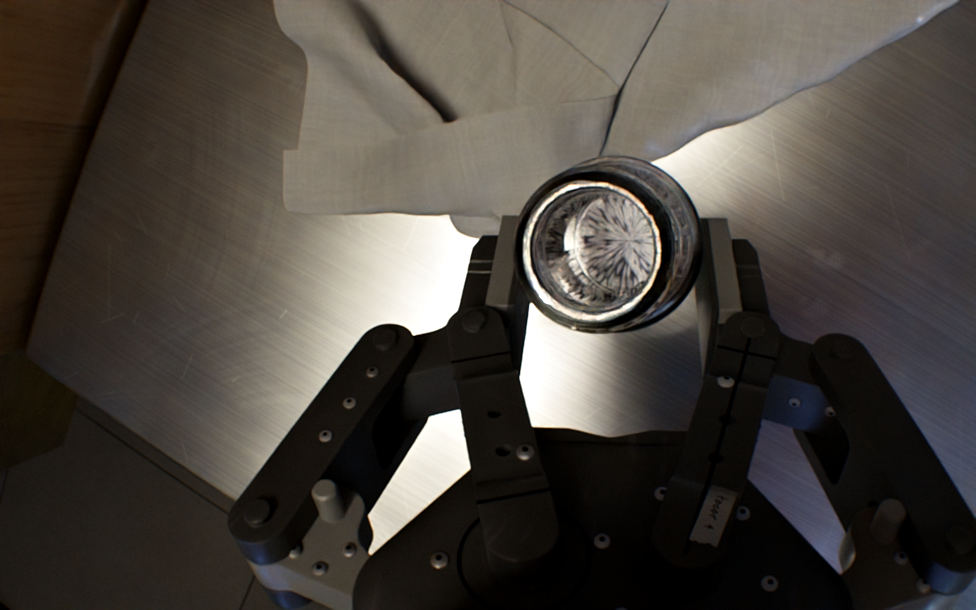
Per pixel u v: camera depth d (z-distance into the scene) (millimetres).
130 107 347
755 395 143
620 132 296
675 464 141
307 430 155
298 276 339
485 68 307
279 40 326
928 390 286
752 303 176
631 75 294
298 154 329
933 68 269
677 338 307
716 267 180
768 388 151
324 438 152
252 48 329
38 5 286
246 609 1439
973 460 285
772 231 293
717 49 280
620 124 296
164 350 360
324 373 342
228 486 362
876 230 283
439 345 176
